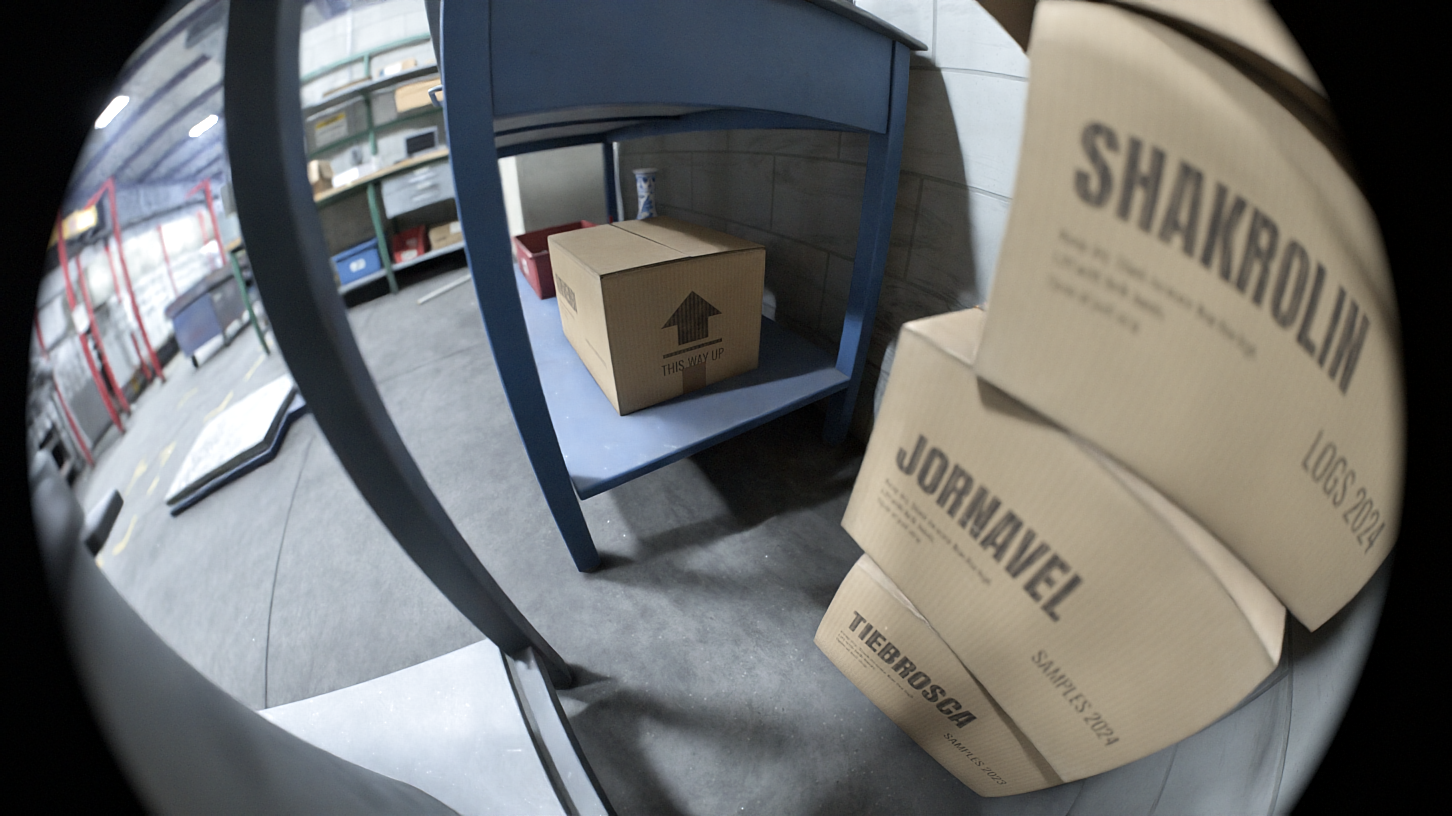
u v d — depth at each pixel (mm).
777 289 1003
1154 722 102
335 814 70
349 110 1468
